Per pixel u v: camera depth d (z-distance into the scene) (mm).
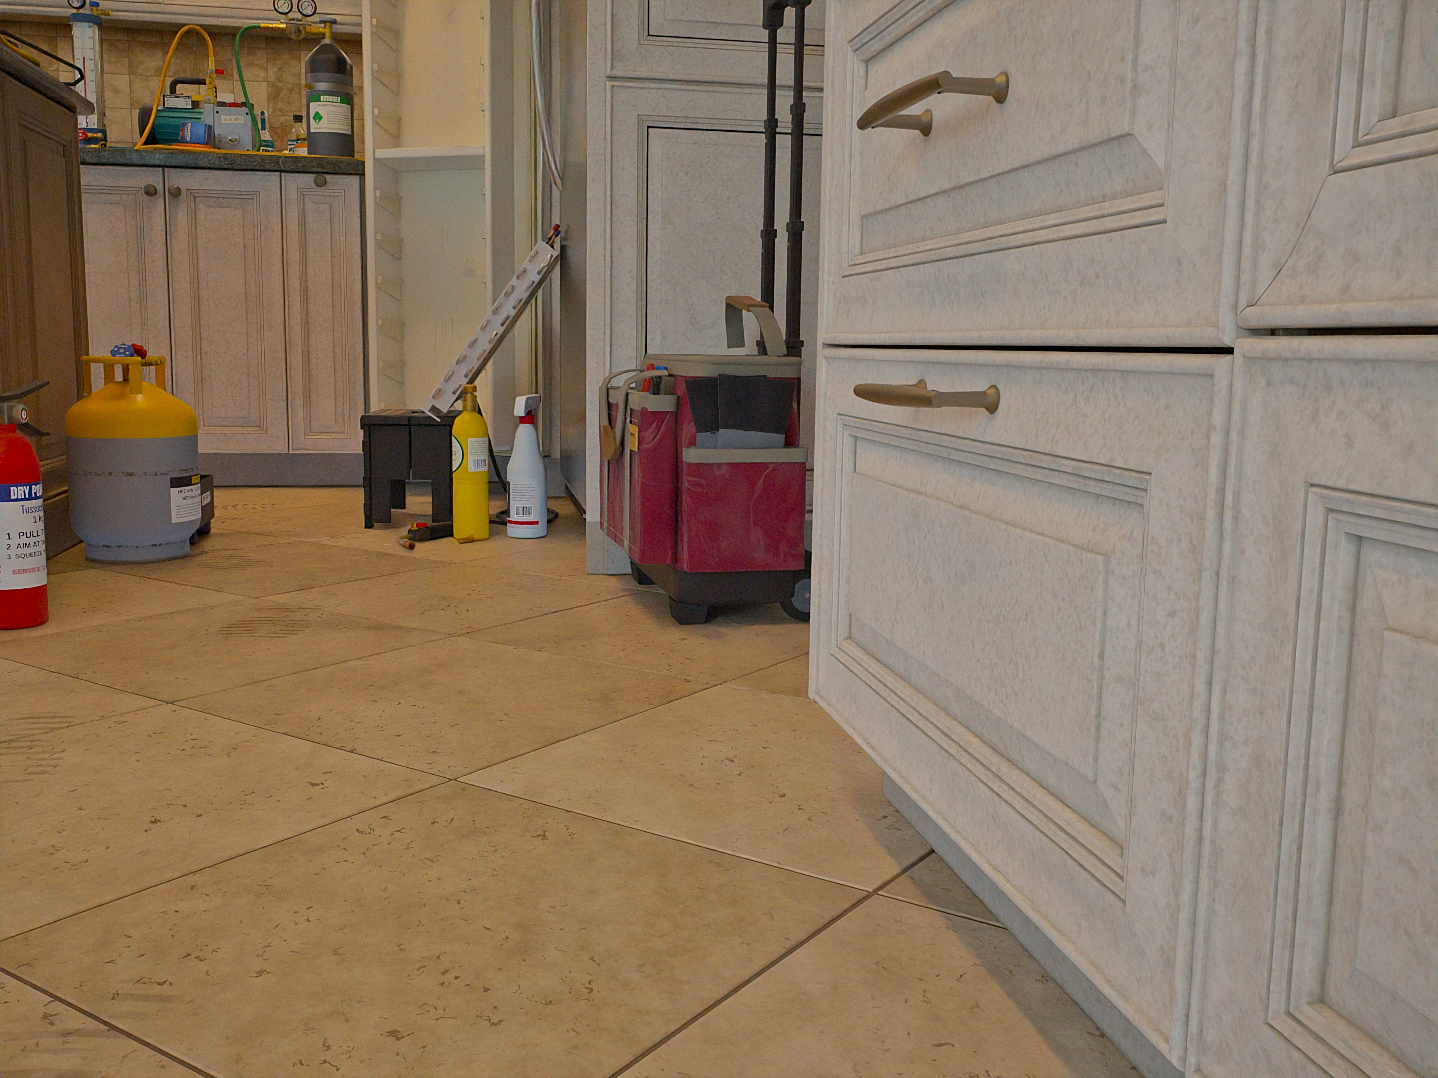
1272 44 519
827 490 1167
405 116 3564
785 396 1942
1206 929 569
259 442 3708
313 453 3809
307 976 883
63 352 2627
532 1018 833
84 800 1210
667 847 1120
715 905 1005
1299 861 510
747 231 2393
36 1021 819
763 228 2242
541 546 2763
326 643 1850
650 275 2380
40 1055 780
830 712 1146
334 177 3648
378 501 2979
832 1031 823
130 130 4143
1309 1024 504
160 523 2465
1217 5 559
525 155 3472
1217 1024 567
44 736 1401
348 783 1268
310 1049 792
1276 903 520
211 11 3831
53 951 913
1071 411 697
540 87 2917
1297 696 505
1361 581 486
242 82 3708
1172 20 607
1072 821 705
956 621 857
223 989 863
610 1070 774
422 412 3134
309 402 3726
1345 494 475
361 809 1199
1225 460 555
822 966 909
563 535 2926
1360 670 485
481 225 3535
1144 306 622
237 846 1107
